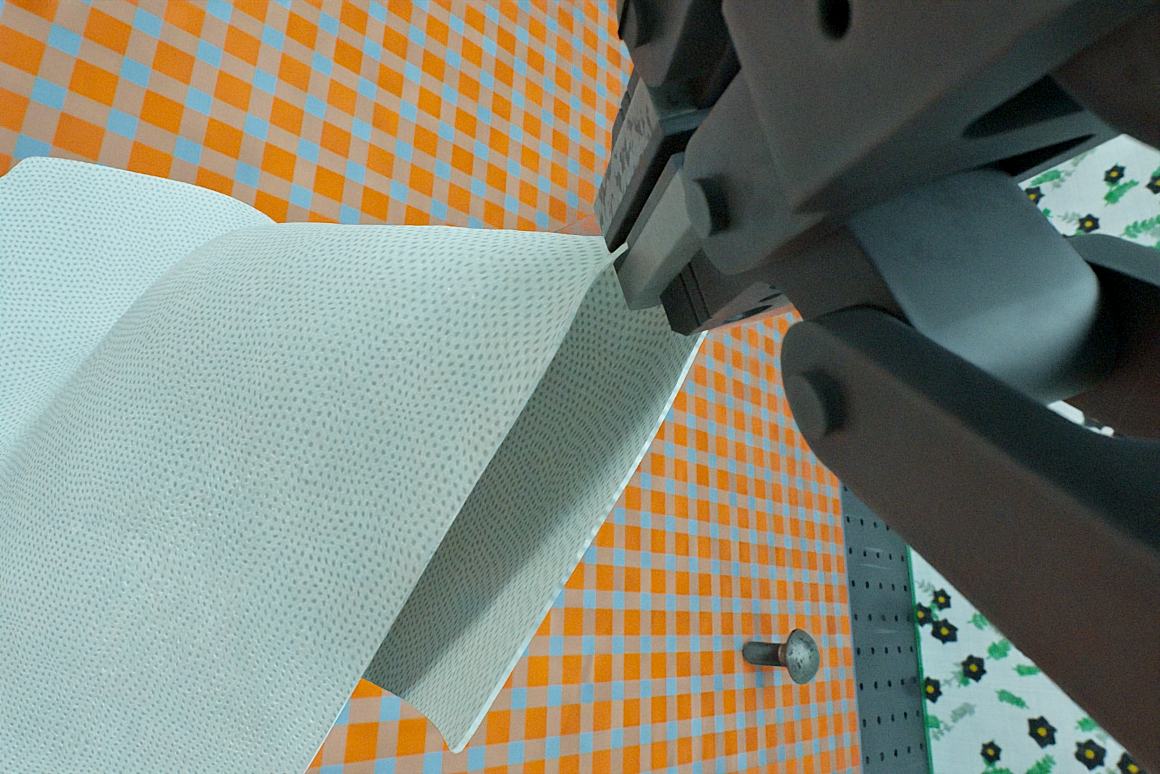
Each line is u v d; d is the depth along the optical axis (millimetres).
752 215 56
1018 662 600
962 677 625
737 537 493
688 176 66
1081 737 560
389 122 356
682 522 455
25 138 247
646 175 80
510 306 113
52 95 256
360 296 133
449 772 311
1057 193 663
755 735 464
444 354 118
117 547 158
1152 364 50
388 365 125
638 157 80
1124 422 54
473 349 114
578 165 451
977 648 622
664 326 123
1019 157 55
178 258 270
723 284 78
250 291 151
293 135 318
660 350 121
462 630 128
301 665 138
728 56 63
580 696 370
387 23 367
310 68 331
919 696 640
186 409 151
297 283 144
